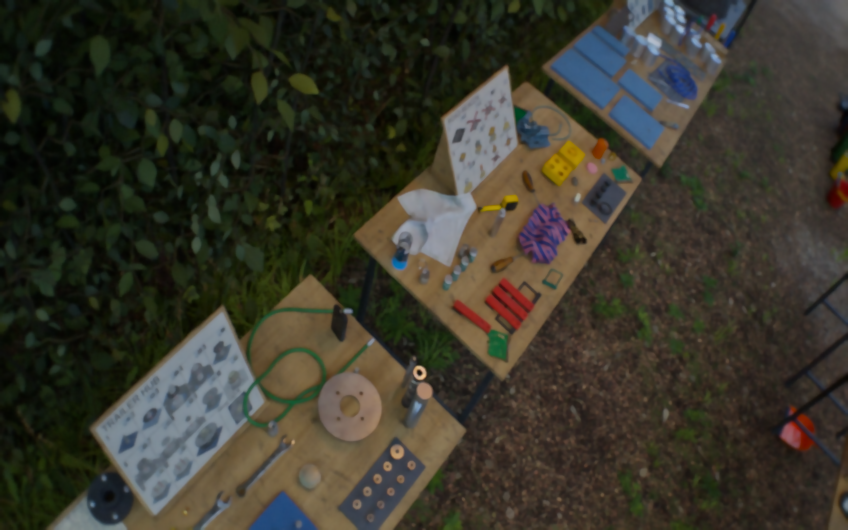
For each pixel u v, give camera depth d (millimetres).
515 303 2074
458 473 2533
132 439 1360
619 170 2595
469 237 2197
